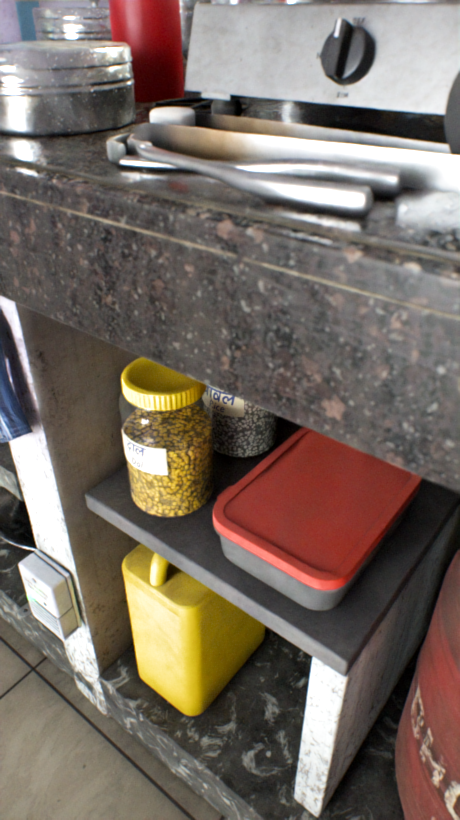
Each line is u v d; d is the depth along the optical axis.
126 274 0.385
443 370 0.273
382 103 0.414
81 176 0.393
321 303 0.299
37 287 0.460
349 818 0.727
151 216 0.346
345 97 0.429
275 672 0.886
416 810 0.600
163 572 0.709
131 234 0.364
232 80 0.482
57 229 0.410
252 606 0.578
